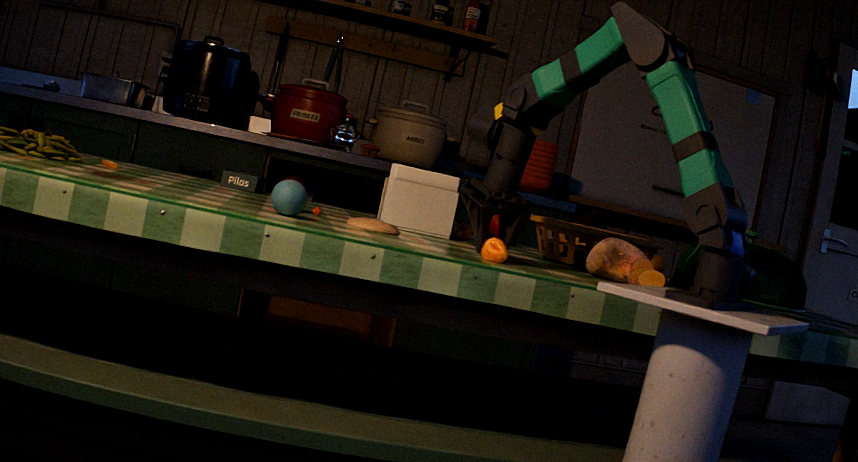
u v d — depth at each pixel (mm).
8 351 1192
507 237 1359
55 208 1124
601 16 3815
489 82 3736
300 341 1862
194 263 1244
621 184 3894
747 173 4029
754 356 1451
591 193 3867
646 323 1321
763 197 4062
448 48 3679
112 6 3372
